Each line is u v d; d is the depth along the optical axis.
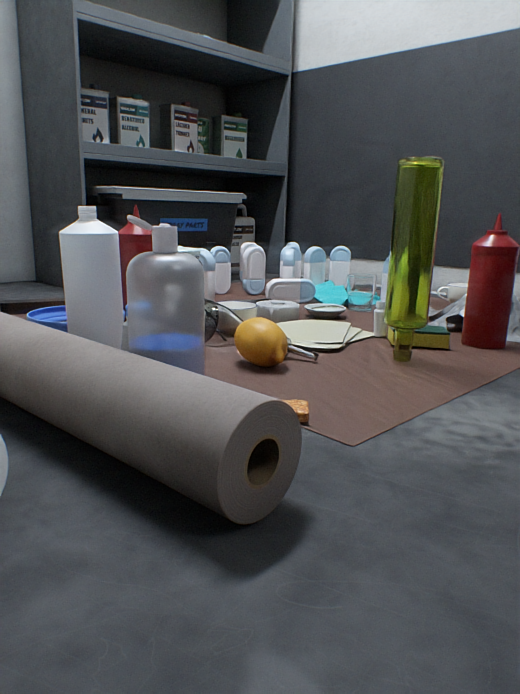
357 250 1.928
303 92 1.989
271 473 0.443
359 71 1.818
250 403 0.414
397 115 1.747
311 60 1.949
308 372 0.837
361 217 1.897
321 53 1.916
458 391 0.767
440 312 1.217
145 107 1.697
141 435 0.450
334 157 1.937
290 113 2.044
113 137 1.671
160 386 0.464
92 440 0.512
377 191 1.838
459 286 1.491
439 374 0.845
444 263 1.713
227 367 0.852
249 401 0.418
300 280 1.432
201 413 0.421
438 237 1.714
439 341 0.990
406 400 0.724
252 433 0.413
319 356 0.930
